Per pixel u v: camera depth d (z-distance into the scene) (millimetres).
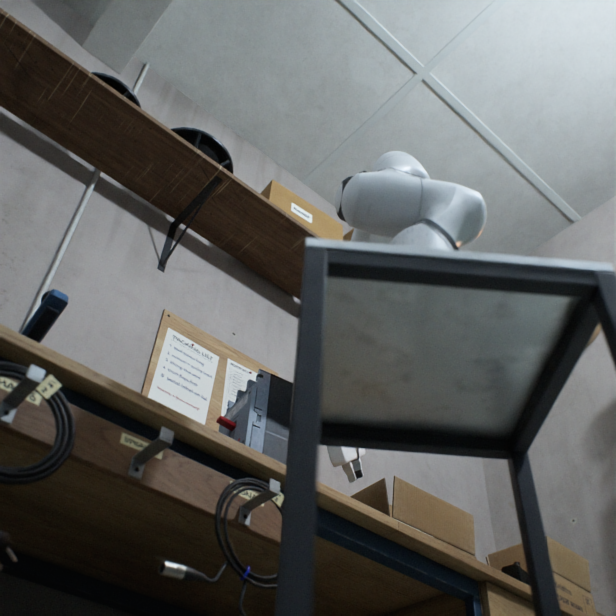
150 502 1370
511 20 2927
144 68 3084
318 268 772
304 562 532
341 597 1682
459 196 1141
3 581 1588
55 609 1635
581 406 3067
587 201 3591
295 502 567
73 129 2379
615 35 2956
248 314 2710
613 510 2703
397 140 3373
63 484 1331
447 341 909
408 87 3161
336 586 1635
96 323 2167
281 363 2692
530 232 3756
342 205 1167
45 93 2283
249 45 3054
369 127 3320
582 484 2867
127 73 3003
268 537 1200
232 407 1500
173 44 3065
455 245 1068
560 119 3255
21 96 2295
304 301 733
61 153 2458
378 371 961
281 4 2918
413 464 2949
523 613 1600
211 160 2464
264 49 3065
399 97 3199
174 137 2385
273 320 2800
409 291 845
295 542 543
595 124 3267
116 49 2874
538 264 807
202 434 1188
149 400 1147
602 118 3242
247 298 2758
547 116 3246
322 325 711
